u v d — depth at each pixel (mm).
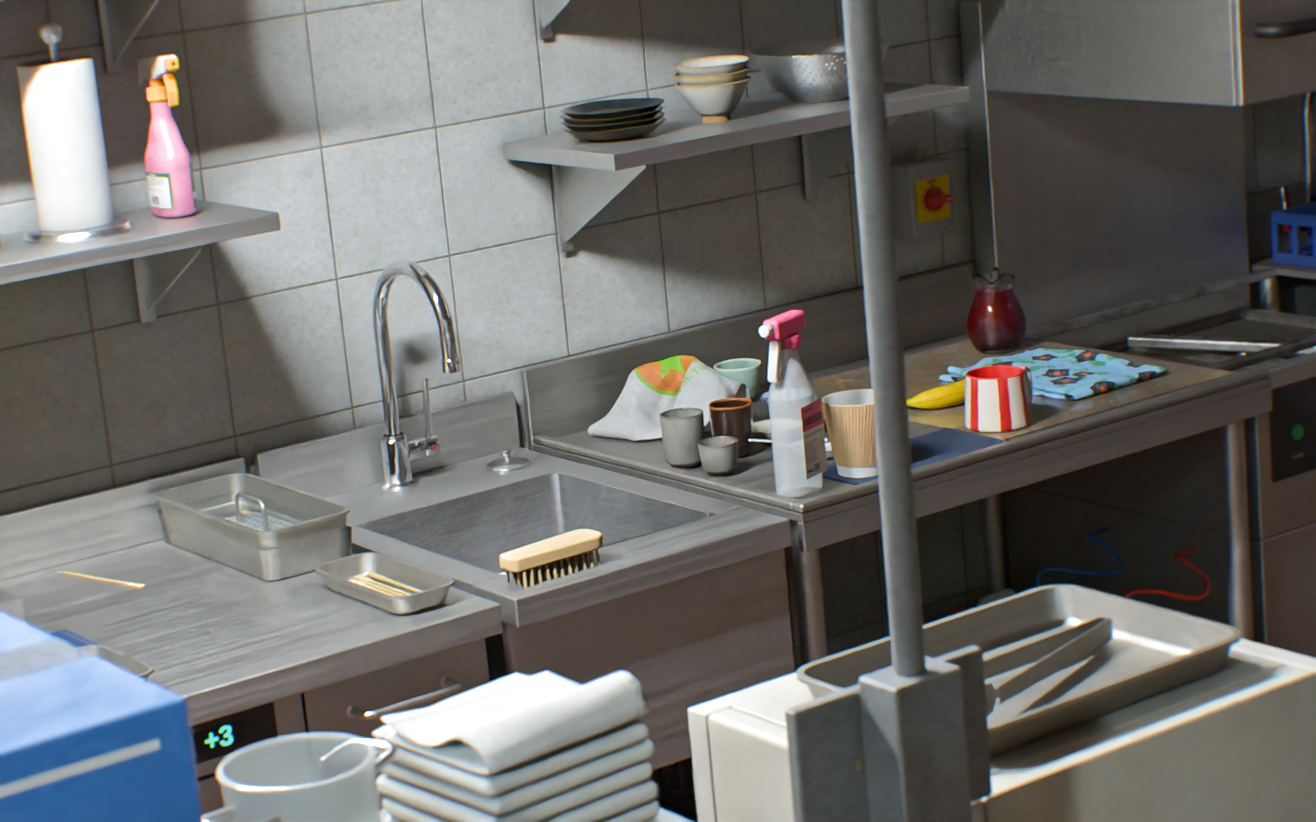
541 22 4308
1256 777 2144
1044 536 4900
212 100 4010
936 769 1861
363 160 4168
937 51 4800
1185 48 4383
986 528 4916
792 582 4767
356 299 4193
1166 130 5056
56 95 3690
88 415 3962
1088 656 2250
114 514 3983
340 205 4156
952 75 4827
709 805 2229
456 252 4285
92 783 1418
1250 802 2143
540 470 4220
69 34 3869
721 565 3770
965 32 4797
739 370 4492
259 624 3575
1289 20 4346
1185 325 5142
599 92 4401
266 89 4058
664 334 4538
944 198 4725
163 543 4008
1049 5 4611
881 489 1832
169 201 3829
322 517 3776
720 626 3809
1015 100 4830
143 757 1433
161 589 3776
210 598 3711
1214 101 4356
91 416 3965
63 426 3942
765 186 4620
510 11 4285
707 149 4156
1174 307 5128
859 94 1767
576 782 1866
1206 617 4612
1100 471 4748
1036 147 4874
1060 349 4684
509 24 4287
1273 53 4335
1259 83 4326
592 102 4293
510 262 4345
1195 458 4557
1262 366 4802
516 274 4355
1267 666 2189
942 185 4751
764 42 4579
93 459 3975
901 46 4751
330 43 4110
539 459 4287
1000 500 5028
